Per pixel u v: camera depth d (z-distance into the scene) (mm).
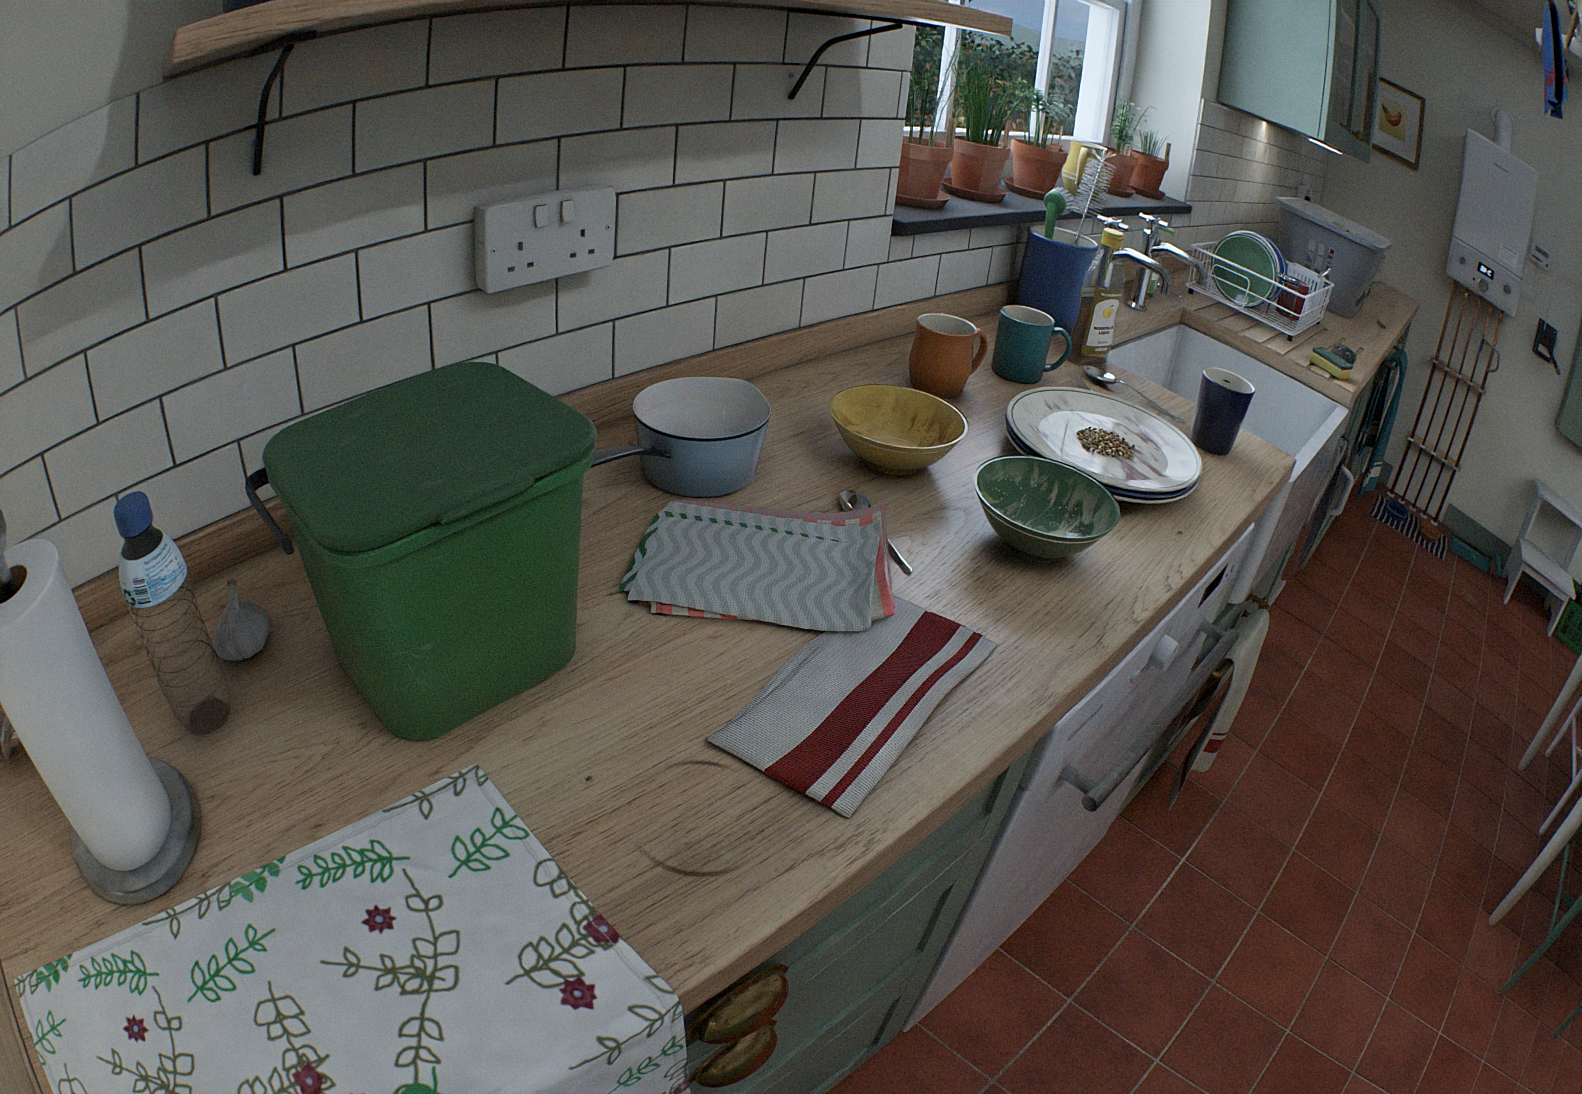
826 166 1061
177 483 654
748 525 851
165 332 580
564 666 682
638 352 1009
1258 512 1058
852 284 1213
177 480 653
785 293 1130
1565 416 2246
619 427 1016
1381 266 2827
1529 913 1318
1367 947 1371
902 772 628
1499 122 1966
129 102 431
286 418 723
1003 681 717
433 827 538
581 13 717
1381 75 2473
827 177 1073
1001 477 914
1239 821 1710
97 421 560
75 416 533
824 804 593
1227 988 1343
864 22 966
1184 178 1895
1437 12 2013
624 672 688
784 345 1169
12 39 262
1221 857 1625
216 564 718
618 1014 443
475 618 577
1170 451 1054
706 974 478
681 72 840
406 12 473
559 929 489
